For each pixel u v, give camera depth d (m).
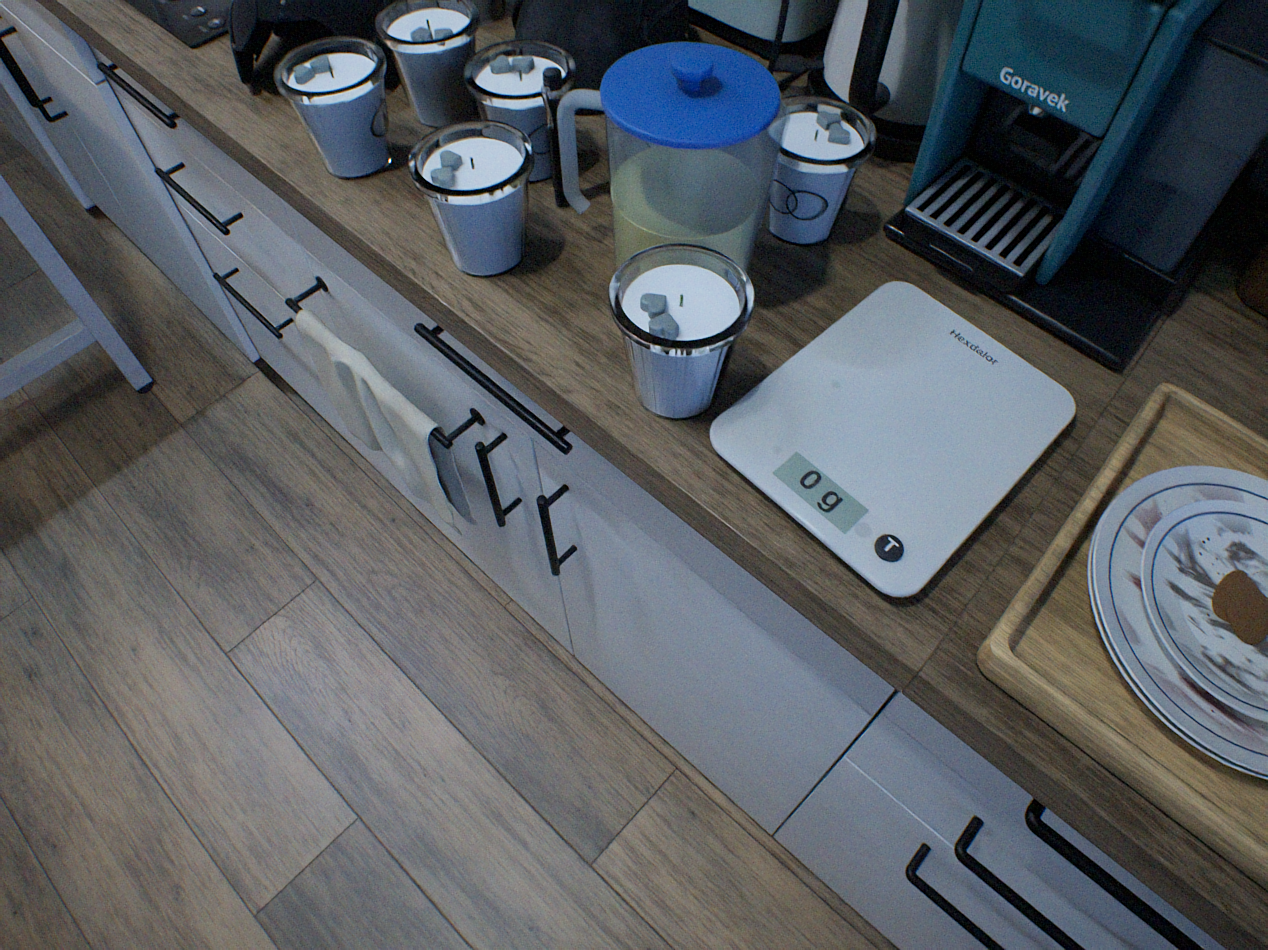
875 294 0.612
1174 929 0.461
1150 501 0.505
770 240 0.669
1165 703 0.429
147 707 1.321
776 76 0.807
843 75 0.718
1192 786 0.425
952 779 0.618
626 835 1.236
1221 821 0.393
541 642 1.408
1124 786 0.432
